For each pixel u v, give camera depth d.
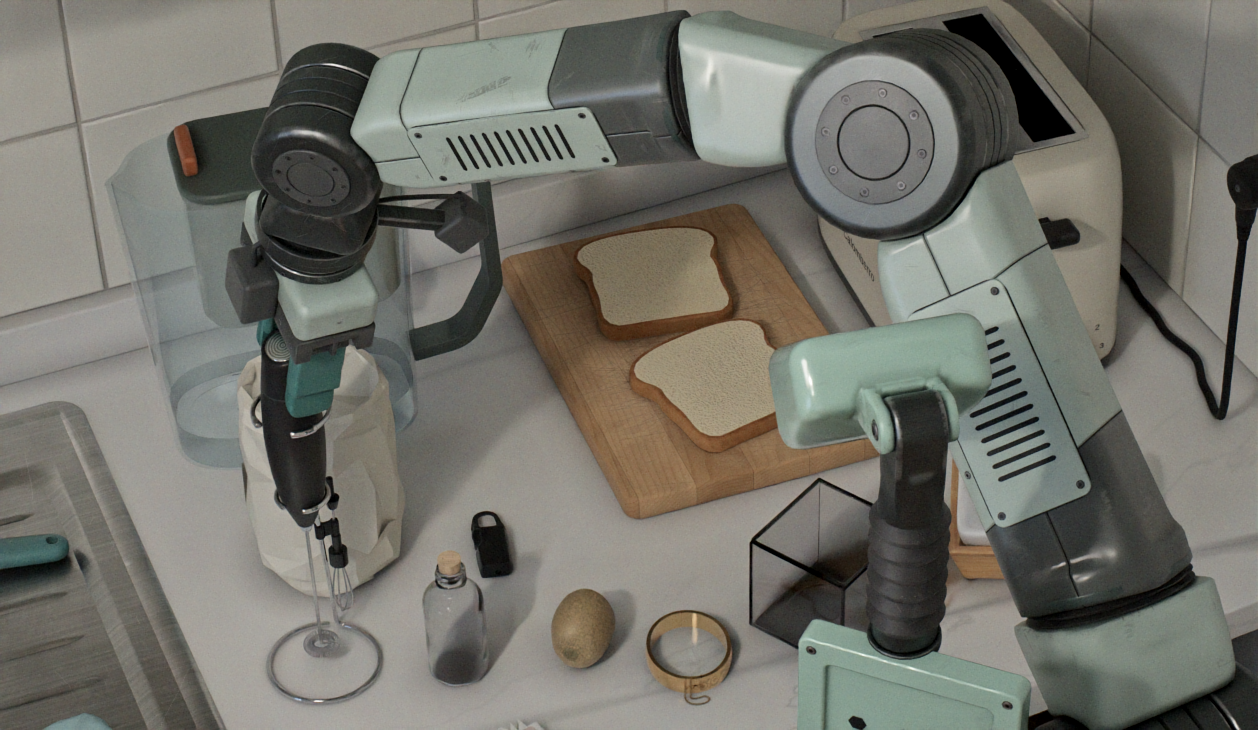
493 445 2.091
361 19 2.150
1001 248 1.419
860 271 2.165
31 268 2.151
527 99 1.519
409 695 1.884
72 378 2.179
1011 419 1.418
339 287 1.666
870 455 2.049
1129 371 2.113
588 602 1.882
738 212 2.275
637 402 2.091
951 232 1.425
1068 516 1.408
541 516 2.024
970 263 1.422
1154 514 1.429
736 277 2.207
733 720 1.847
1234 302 1.979
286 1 2.118
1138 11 2.137
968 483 1.433
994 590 1.931
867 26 2.177
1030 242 1.445
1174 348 2.131
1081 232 2.030
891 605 1.300
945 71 1.418
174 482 2.075
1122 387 2.099
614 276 2.196
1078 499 1.406
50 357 2.177
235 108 2.148
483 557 1.973
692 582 1.959
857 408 1.276
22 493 2.078
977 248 1.420
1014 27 2.164
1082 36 2.232
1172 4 2.086
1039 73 2.109
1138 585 1.394
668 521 2.012
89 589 1.989
